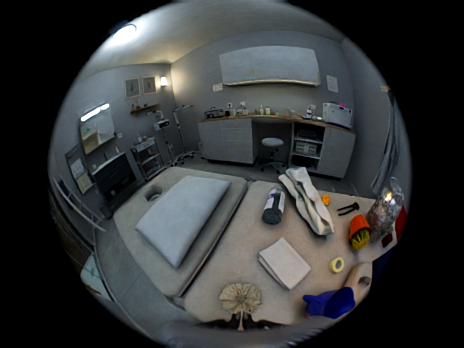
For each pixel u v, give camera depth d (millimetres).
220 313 126
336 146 1044
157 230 304
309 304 76
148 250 291
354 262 110
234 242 333
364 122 601
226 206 481
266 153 2094
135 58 652
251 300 147
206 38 899
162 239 278
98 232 762
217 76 1577
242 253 293
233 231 373
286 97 1371
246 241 328
